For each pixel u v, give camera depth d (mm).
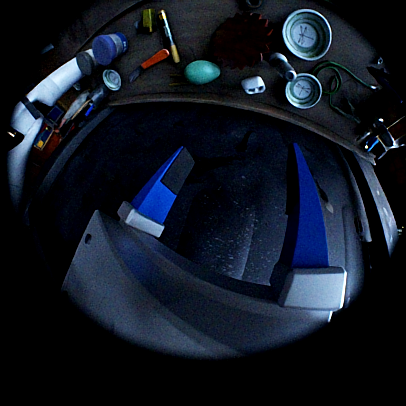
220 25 107
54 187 137
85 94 260
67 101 1317
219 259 120
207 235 143
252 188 194
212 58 185
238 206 171
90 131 282
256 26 78
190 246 131
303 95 184
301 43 87
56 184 145
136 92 303
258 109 250
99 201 156
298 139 282
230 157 235
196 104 374
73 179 174
